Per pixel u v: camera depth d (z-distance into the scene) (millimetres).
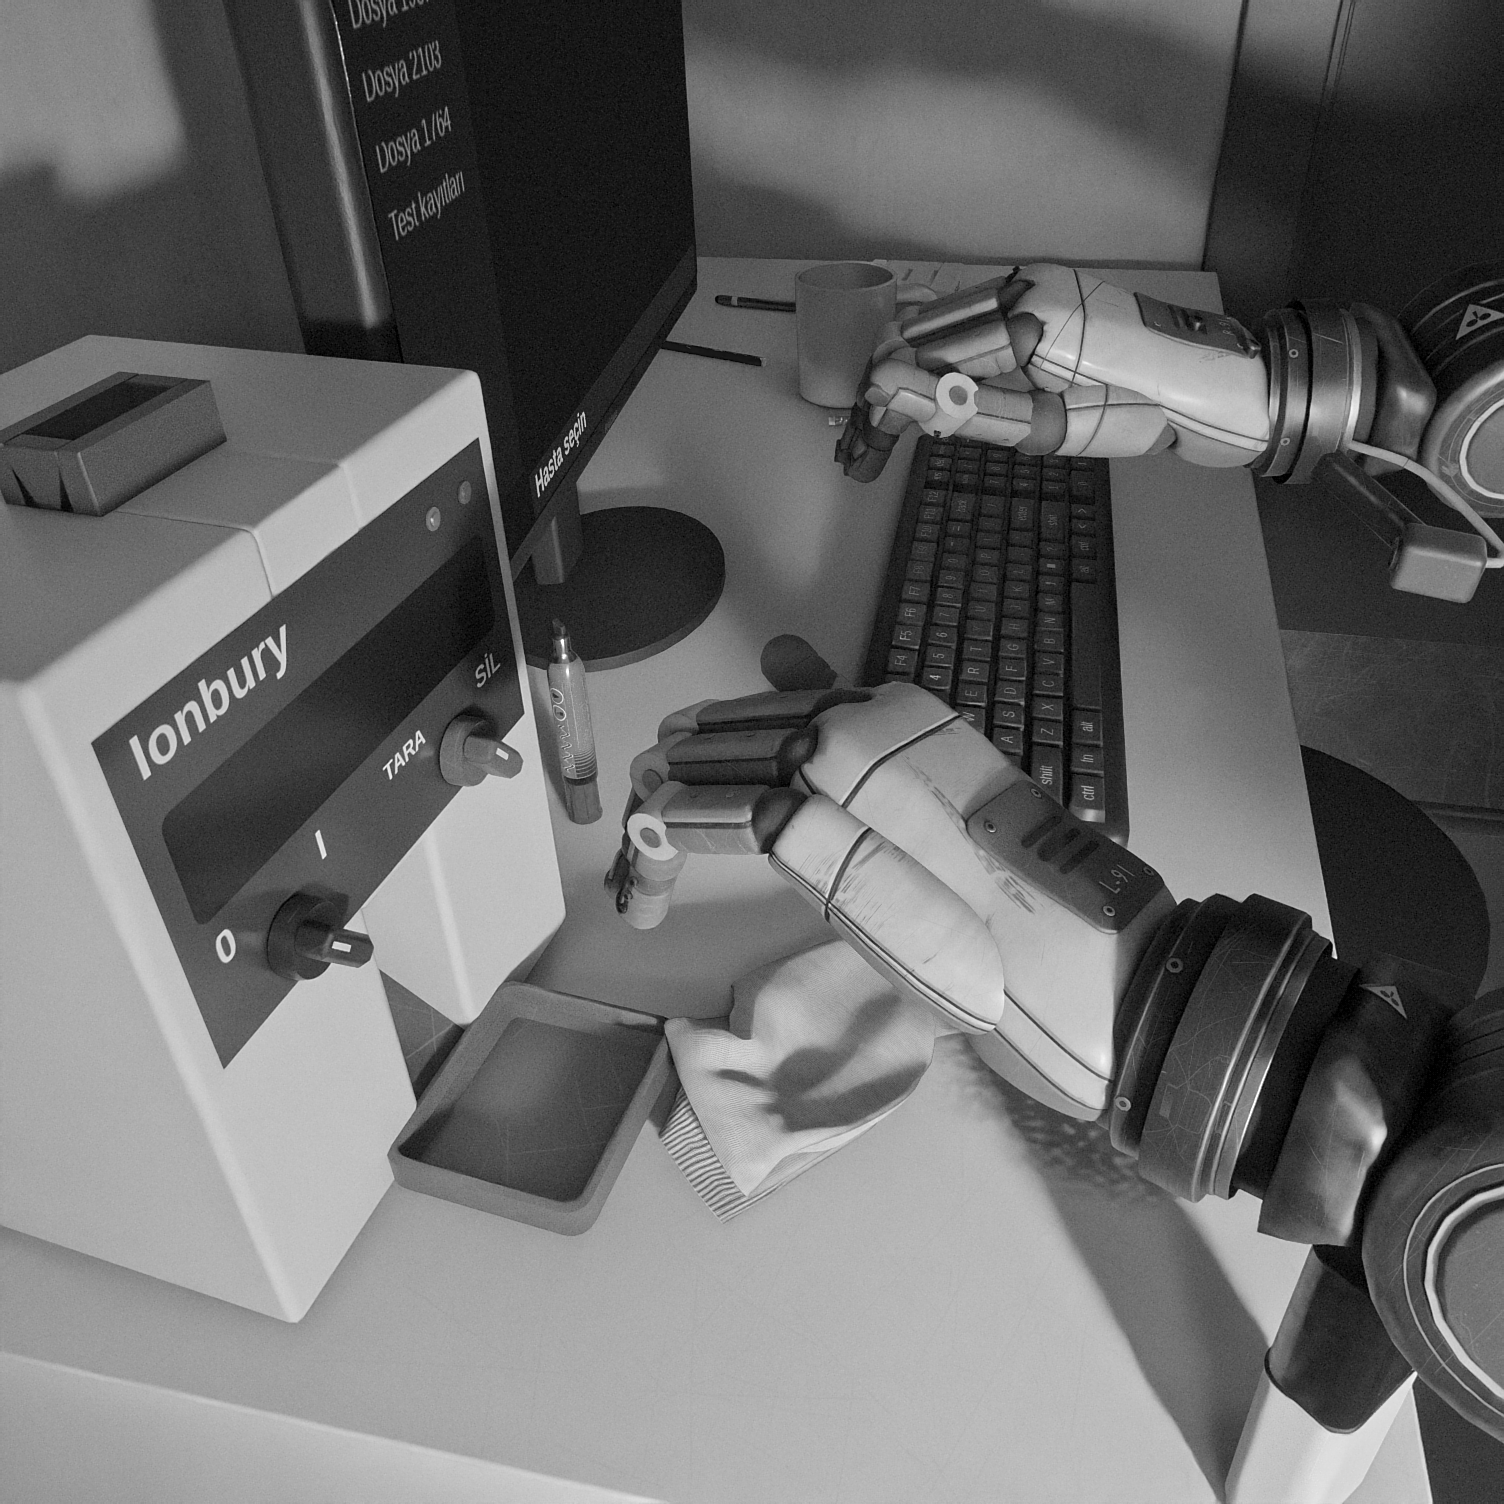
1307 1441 324
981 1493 378
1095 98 1298
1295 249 1336
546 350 634
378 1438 398
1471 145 1322
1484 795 1742
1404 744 1725
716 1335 420
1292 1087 252
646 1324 424
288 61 413
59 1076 372
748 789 296
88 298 604
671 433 1021
